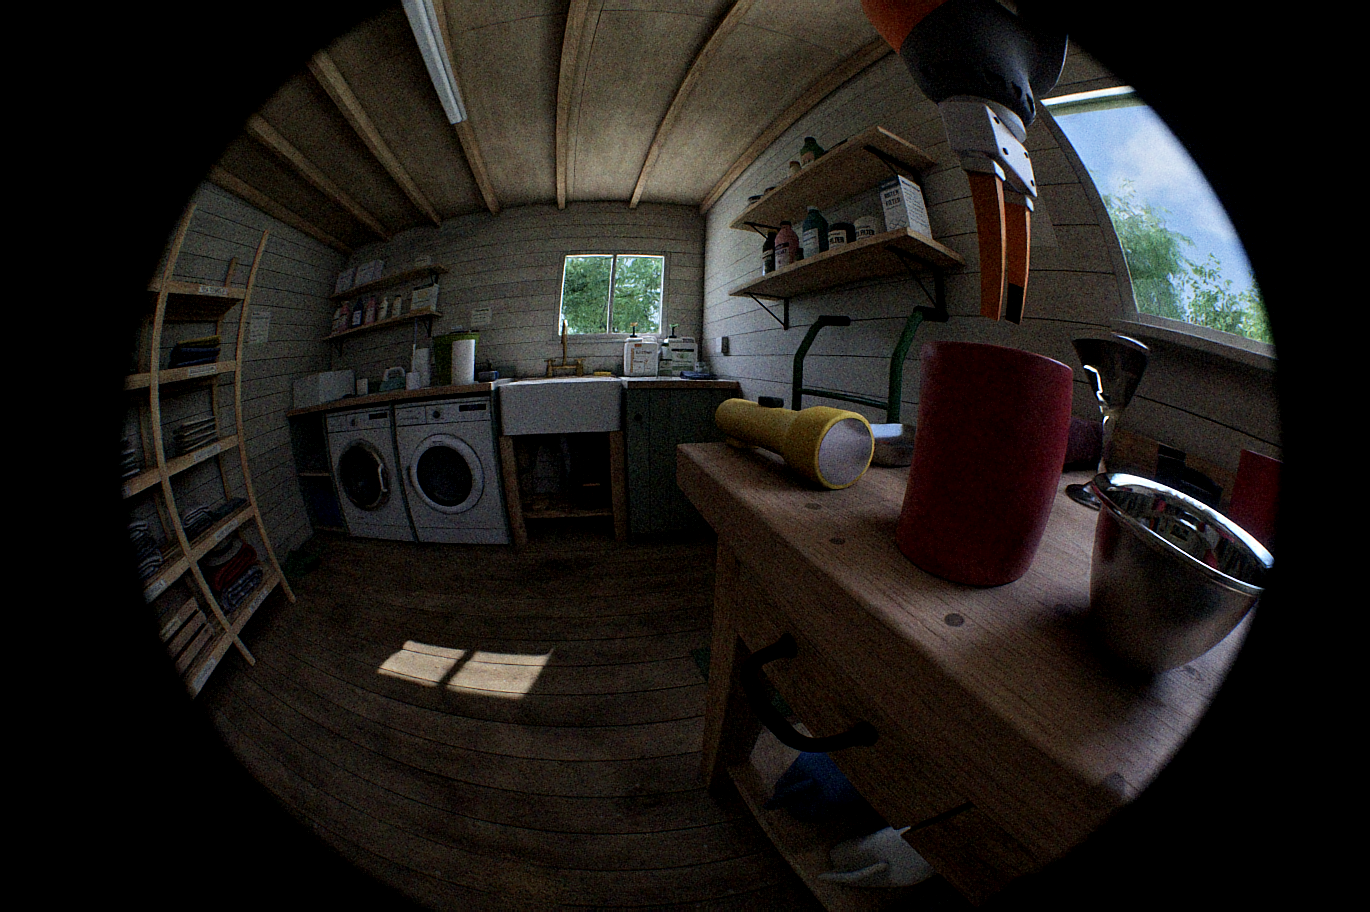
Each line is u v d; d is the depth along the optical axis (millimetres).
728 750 411
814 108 766
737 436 329
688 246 2143
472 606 1170
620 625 1225
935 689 68
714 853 243
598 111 856
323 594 790
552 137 1006
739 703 364
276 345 754
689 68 578
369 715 361
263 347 616
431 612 1044
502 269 1838
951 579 112
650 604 1381
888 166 527
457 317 1828
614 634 1167
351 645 621
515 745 546
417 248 1552
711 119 1001
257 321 482
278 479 884
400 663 686
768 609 248
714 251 2006
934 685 69
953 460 113
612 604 1358
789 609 160
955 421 111
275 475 853
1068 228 231
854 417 219
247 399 539
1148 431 181
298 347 1019
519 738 580
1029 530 94
